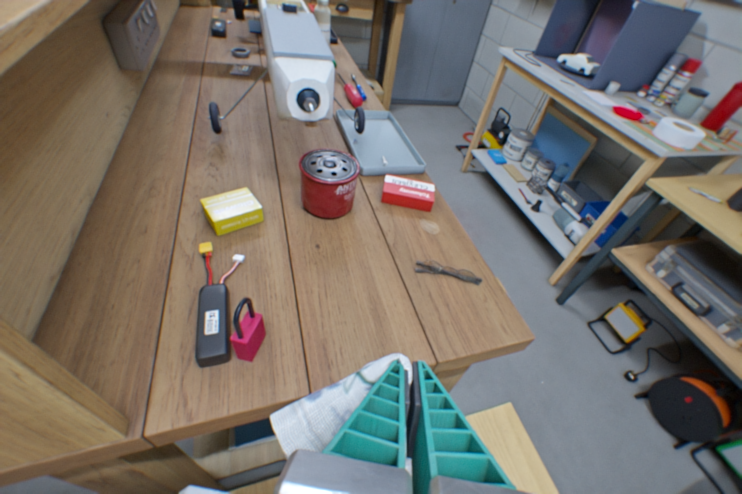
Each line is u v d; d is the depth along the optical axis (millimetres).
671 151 1211
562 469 1183
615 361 1545
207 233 507
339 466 67
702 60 1543
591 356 1543
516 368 1436
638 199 1879
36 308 370
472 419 513
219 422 346
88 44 555
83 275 423
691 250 1280
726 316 1134
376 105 948
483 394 1330
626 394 1434
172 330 392
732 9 1428
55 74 455
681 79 1557
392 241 561
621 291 1889
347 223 575
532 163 2252
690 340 1713
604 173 2051
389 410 100
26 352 205
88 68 546
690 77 1545
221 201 518
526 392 1366
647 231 1851
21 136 377
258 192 594
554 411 1328
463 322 468
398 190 621
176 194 556
